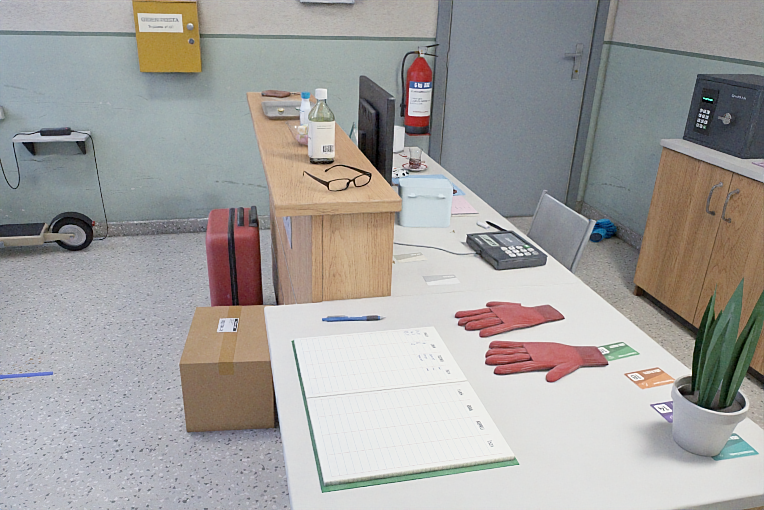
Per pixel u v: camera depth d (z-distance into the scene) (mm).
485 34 3778
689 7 3299
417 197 1883
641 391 1154
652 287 3069
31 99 3383
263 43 3531
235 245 2465
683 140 2910
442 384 1135
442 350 1243
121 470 1965
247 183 3832
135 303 2991
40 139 3317
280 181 1461
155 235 3806
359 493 899
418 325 1357
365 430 1009
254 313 2357
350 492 900
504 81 3923
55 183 3583
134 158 3625
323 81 3689
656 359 1259
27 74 3331
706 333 978
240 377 2076
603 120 4118
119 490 1887
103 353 2580
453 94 3883
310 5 3507
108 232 3751
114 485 1905
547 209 2050
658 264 3015
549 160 4216
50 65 3338
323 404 1069
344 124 3820
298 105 2389
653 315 3043
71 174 3583
